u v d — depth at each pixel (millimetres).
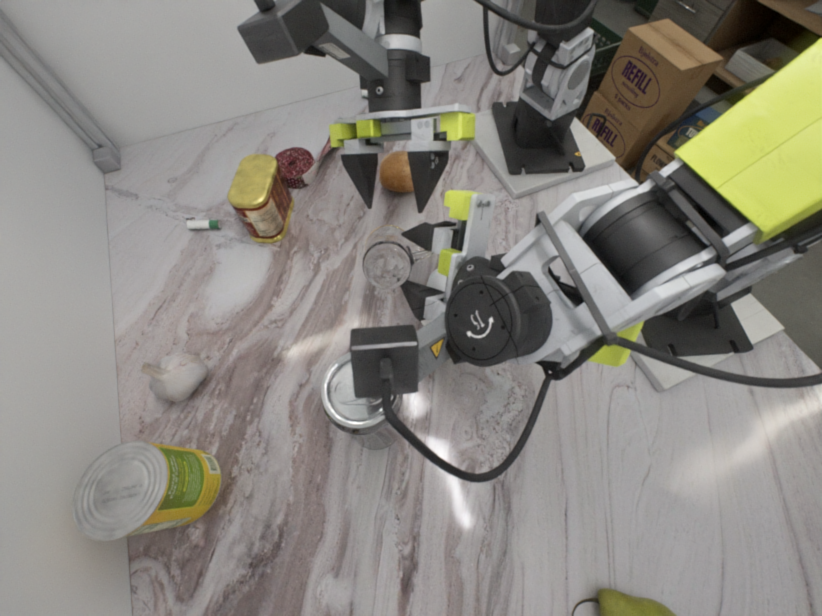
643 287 213
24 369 328
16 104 456
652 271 206
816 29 1711
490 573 357
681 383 446
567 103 535
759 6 2035
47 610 272
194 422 422
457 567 359
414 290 370
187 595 348
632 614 312
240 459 404
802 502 387
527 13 2622
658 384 435
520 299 201
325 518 378
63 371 370
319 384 443
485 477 216
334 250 536
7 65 468
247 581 353
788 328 1476
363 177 390
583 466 402
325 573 356
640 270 211
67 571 297
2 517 266
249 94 650
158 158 624
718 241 193
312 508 382
